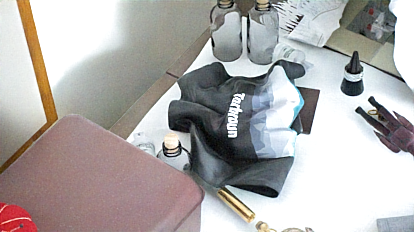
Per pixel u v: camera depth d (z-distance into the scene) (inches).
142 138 41.78
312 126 43.34
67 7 44.14
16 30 39.32
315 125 43.38
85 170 36.73
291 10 48.55
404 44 43.00
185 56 46.95
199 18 55.86
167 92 45.22
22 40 39.94
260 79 44.46
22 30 39.66
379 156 41.96
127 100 52.51
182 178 36.26
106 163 36.93
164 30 52.86
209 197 40.85
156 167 36.68
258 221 39.31
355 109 42.96
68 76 46.55
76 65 46.76
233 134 40.93
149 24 51.19
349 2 49.12
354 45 46.93
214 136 41.67
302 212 40.10
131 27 49.73
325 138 42.80
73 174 36.62
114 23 48.16
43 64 43.11
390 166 41.55
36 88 42.21
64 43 45.11
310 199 40.52
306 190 40.89
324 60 46.16
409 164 41.58
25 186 36.32
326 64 45.98
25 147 44.59
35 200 35.84
